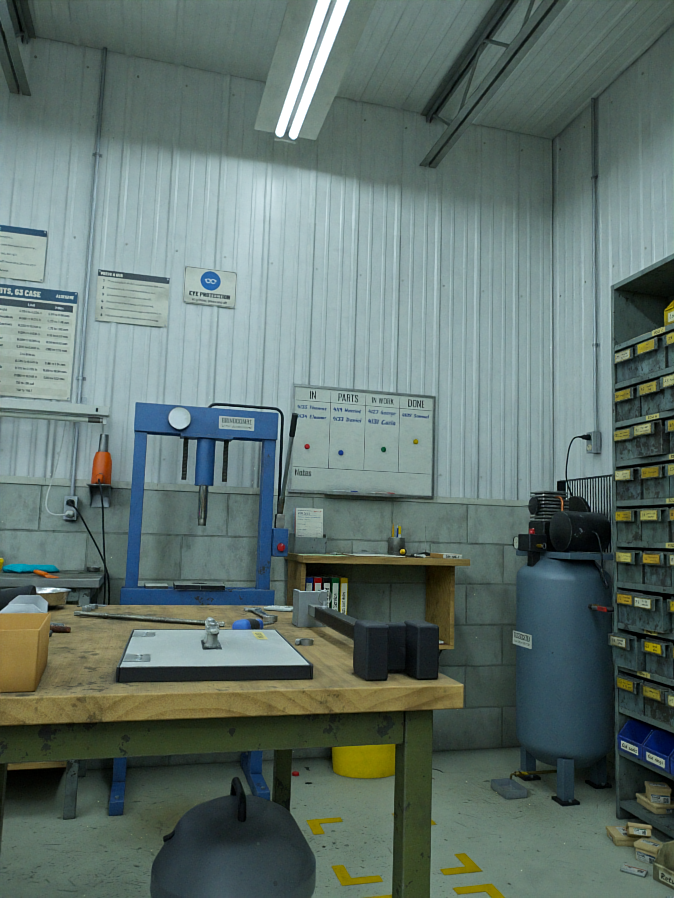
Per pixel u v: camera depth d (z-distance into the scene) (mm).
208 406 3089
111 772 3045
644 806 2650
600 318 3487
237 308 3445
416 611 3529
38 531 3105
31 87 3287
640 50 3272
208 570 3279
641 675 2629
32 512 3103
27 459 3125
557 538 3027
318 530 3301
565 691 2886
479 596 3627
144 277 3330
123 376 3269
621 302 2934
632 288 2912
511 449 3767
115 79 3393
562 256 3858
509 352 3821
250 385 3424
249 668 917
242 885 1368
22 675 814
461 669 3563
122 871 2170
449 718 3520
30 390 3147
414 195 3759
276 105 3170
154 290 3336
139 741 853
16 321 3160
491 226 3866
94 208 3284
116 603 3158
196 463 3022
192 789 2875
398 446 3576
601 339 3470
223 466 3058
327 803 2771
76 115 3323
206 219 3445
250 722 890
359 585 3464
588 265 3617
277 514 3058
